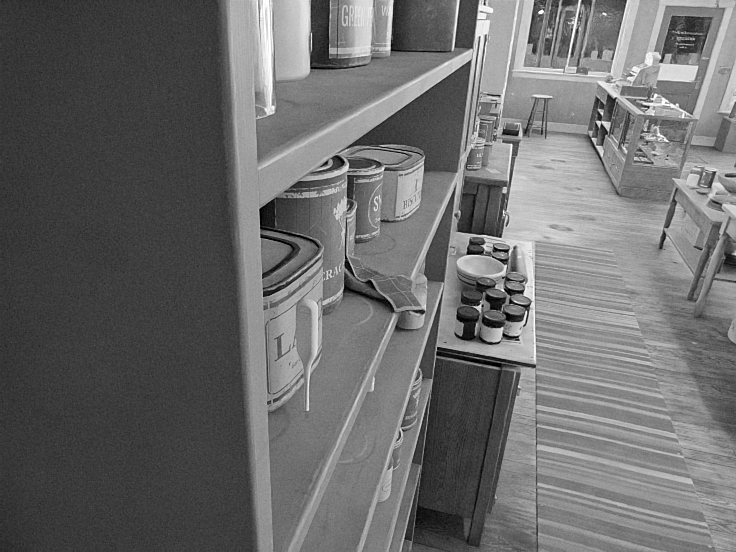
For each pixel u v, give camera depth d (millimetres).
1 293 276
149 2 194
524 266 2146
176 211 228
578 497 2235
